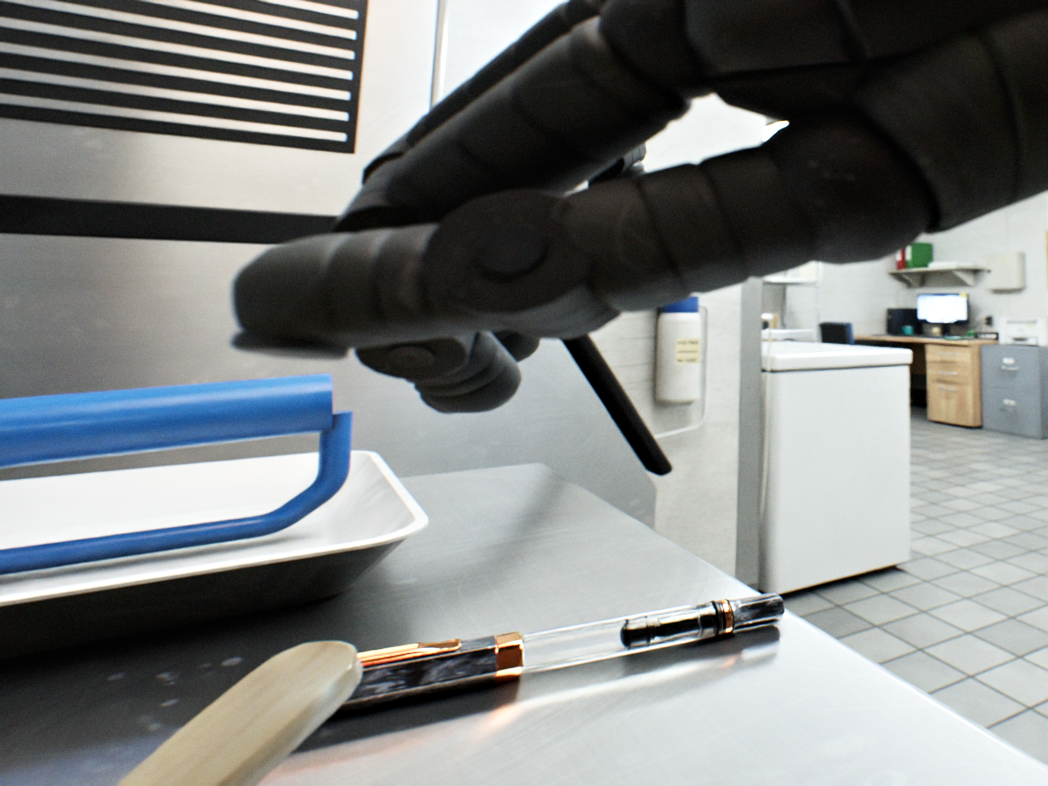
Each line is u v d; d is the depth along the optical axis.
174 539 0.291
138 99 0.709
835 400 2.127
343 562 0.251
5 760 0.167
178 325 0.635
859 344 6.095
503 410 0.775
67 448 0.271
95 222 0.610
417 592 0.267
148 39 0.718
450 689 0.196
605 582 0.277
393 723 0.183
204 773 0.105
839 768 0.165
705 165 0.078
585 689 0.199
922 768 0.166
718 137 1.883
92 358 0.602
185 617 0.233
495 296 0.070
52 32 0.678
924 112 0.074
